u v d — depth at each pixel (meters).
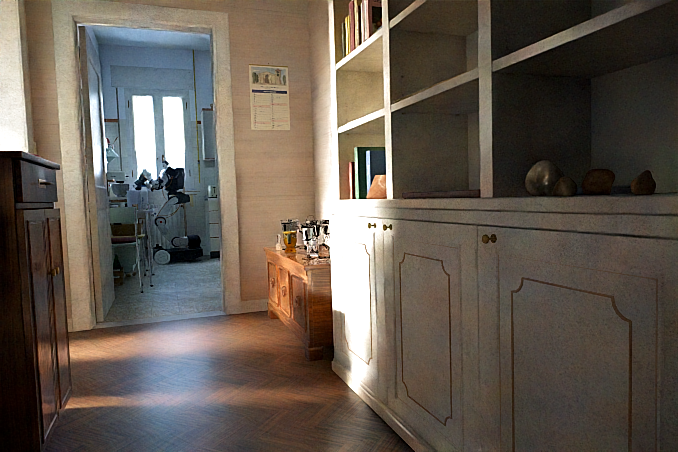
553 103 1.272
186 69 7.342
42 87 3.145
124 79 7.057
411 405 1.631
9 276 1.468
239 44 3.551
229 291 3.600
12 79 2.893
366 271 1.941
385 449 1.621
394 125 1.743
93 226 3.431
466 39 1.826
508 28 1.214
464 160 1.849
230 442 1.700
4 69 2.877
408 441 1.639
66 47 3.170
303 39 3.710
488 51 1.208
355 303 2.073
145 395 2.139
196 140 7.486
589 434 0.935
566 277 0.969
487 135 1.228
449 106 1.657
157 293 4.526
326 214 3.546
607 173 1.055
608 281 0.877
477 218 1.225
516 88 1.231
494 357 1.198
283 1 3.645
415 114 1.770
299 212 3.763
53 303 1.787
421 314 1.535
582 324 0.938
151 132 7.238
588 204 0.893
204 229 7.588
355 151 2.175
